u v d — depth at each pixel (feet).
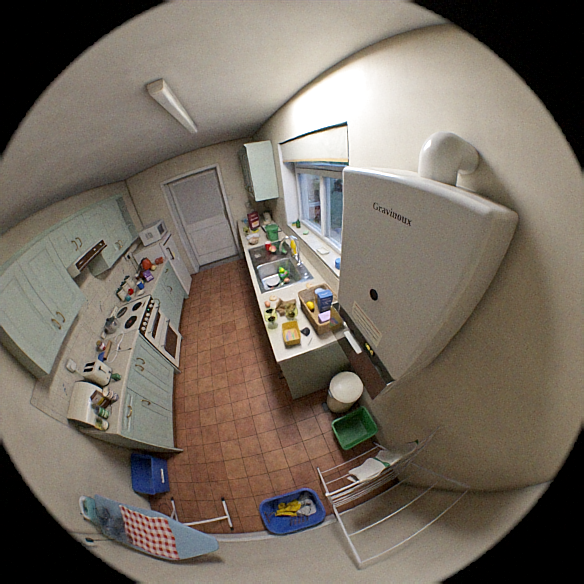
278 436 4.666
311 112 2.538
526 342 0.652
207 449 4.335
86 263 3.068
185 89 1.392
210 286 10.826
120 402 2.781
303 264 5.926
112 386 3.067
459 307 0.851
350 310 2.092
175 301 8.292
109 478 1.820
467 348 1.383
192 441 4.502
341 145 2.423
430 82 0.542
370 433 4.036
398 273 1.160
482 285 0.860
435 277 0.848
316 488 3.341
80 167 1.764
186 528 1.121
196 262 12.414
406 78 0.707
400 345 1.324
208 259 12.948
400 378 1.530
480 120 0.428
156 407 4.165
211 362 6.878
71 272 2.659
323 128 2.632
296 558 1.008
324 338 3.780
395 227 1.042
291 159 4.618
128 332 4.485
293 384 4.604
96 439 2.313
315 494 2.786
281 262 6.389
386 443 3.595
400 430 2.921
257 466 3.970
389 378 1.657
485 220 0.449
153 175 7.258
